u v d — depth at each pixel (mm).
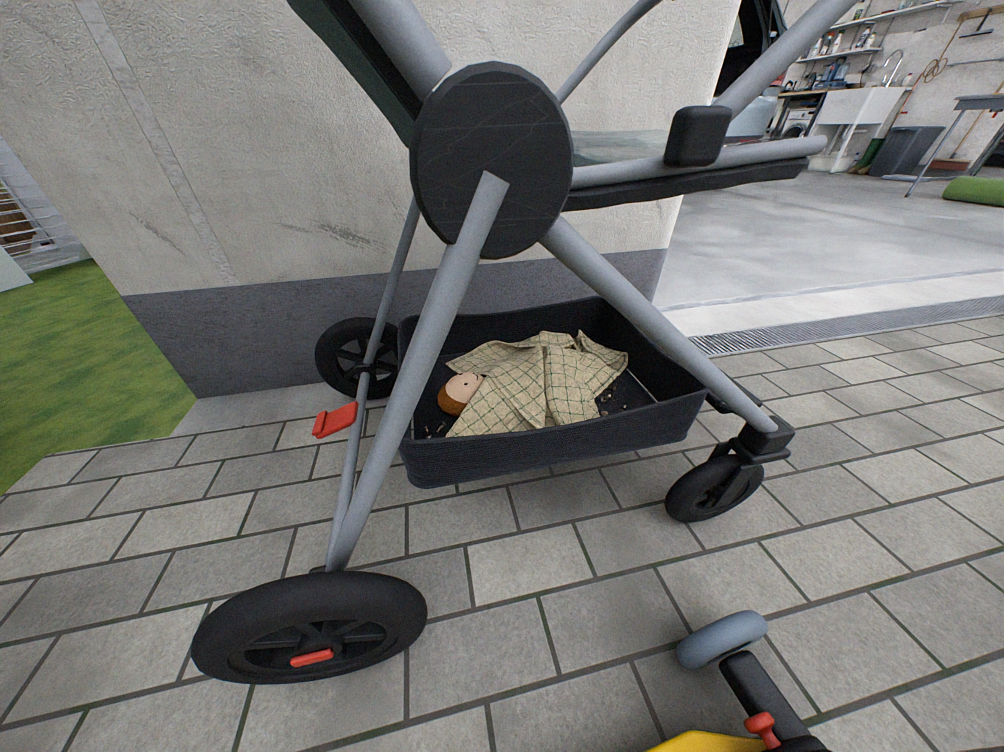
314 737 394
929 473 670
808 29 197
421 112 157
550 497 642
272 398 895
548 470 693
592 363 622
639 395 592
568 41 621
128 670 447
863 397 856
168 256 693
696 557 549
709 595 505
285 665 391
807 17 196
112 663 453
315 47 559
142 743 393
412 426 802
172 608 504
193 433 796
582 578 527
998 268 1554
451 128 159
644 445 493
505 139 166
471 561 551
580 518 607
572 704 413
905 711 403
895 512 605
